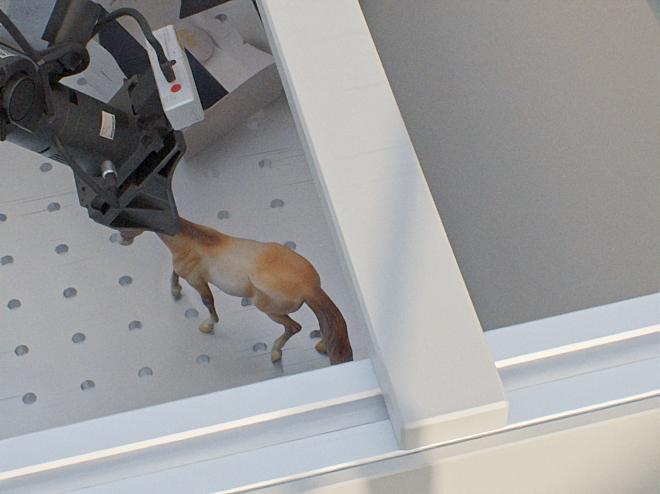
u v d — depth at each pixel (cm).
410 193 56.8
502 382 54.8
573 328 55.0
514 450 52.6
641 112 86.0
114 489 51.6
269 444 53.6
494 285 129.1
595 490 56.4
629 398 53.3
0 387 141.8
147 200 130.2
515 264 120.8
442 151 137.7
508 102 112.7
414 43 139.5
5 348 144.3
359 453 52.2
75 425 53.1
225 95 155.7
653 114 84.2
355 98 59.6
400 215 56.2
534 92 105.7
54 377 142.3
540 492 55.4
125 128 125.2
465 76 123.7
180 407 53.5
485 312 134.5
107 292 147.9
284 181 155.5
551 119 103.1
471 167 128.2
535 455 53.3
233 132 159.6
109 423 53.1
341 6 62.6
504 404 51.5
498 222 123.2
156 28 167.0
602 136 93.5
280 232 151.7
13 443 52.7
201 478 51.8
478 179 126.7
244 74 164.3
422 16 134.1
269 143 158.6
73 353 143.9
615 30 87.3
